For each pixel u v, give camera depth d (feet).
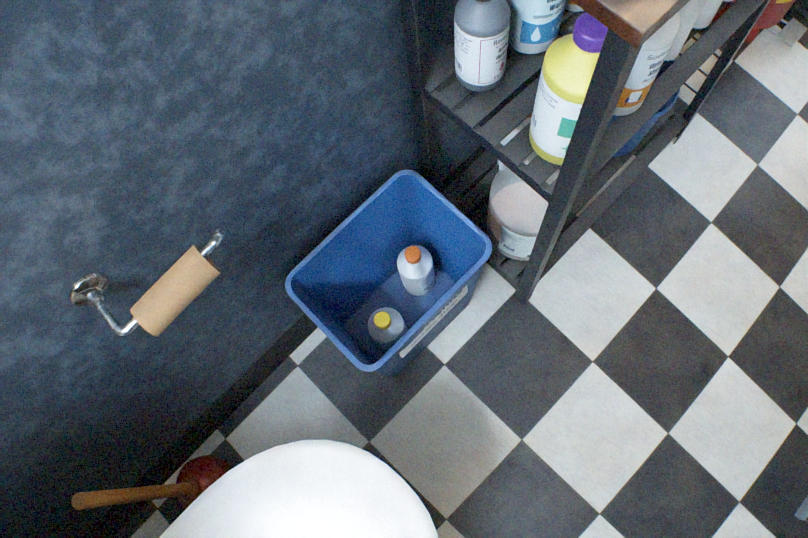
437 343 4.031
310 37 1.898
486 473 3.806
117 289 2.022
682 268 4.172
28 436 2.142
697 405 3.915
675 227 4.255
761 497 3.743
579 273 4.160
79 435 2.476
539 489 3.778
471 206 4.007
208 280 1.930
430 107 3.016
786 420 3.880
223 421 3.869
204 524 2.367
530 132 2.475
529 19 2.408
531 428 3.883
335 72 2.163
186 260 1.883
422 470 3.811
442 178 3.933
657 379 3.964
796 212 4.297
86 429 2.494
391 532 2.367
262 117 2.020
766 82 4.615
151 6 1.318
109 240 1.809
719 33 2.708
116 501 2.569
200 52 1.564
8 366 1.781
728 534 3.682
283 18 1.728
